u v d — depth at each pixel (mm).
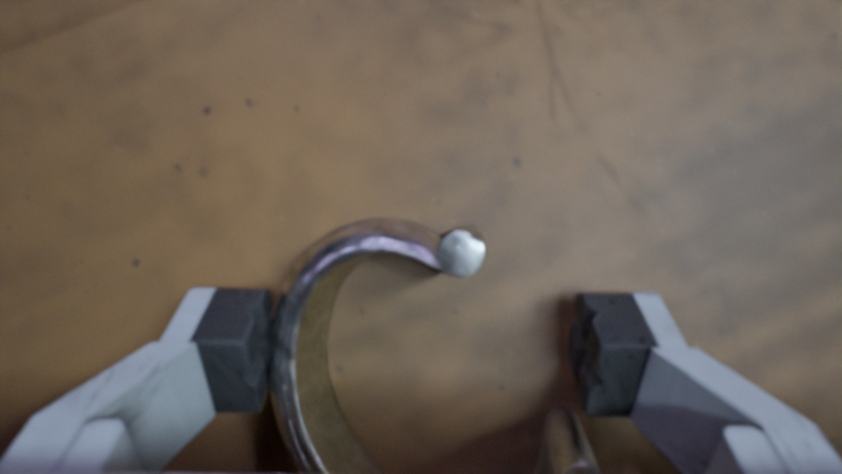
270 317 115
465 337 122
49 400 127
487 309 122
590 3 123
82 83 129
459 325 122
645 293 107
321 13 126
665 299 120
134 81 128
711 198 120
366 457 121
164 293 126
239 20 127
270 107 126
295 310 103
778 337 118
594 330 99
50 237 128
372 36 125
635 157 121
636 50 122
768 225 119
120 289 127
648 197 121
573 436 104
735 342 119
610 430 120
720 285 119
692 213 120
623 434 120
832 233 118
